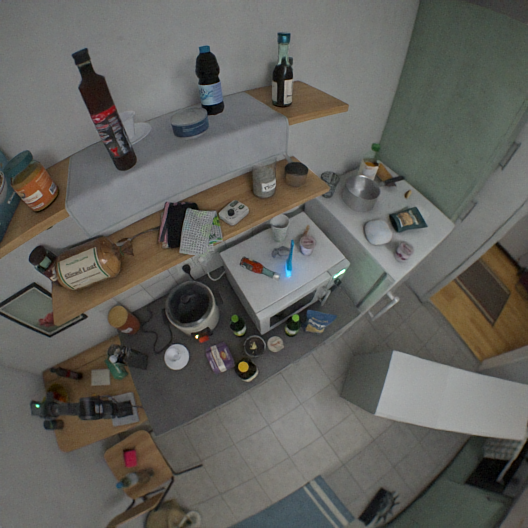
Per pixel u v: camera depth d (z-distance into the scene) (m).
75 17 0.279
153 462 1.015
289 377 1.730
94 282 0.601
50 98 0.366
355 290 1.119
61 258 0.549
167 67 0.478
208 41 0.476
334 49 0.657
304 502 1.159
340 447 1.395
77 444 0.820
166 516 0.969
